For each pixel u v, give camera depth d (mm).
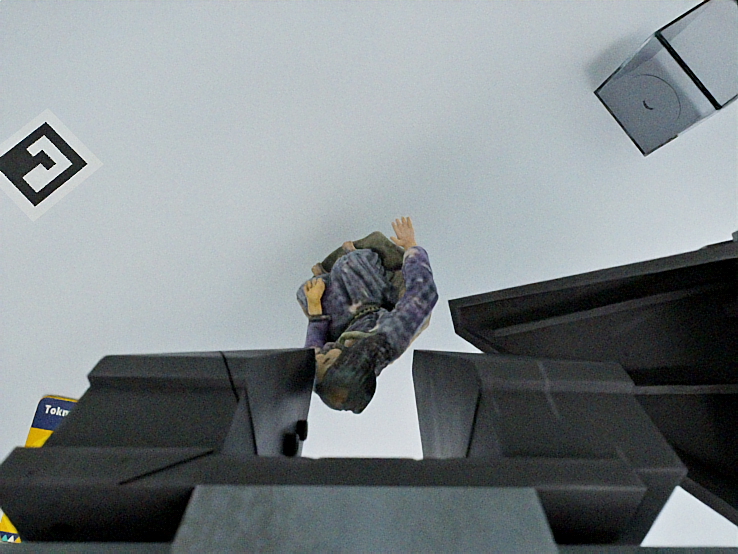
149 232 334
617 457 57
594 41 392
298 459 51
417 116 367
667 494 58
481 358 77
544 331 120
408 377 328
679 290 98
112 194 337
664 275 104
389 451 317
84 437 57
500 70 380
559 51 388
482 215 355
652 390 100
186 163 346
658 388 100
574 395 67
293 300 332
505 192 360
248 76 363
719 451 98
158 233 334
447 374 93
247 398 68
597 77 386
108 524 52
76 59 355
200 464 50
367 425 319
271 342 325
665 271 104
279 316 329
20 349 312
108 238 331
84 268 326
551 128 374
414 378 153
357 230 345
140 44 361
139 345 318
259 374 74
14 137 340
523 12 393
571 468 51
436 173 359
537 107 376
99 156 342
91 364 314
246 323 326
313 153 355
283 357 96
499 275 347
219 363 68
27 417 305
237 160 349
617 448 58
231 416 61
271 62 367
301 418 126
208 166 346
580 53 389
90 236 330
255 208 343
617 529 53
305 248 340
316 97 364
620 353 109
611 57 391
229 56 365
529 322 118
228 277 332
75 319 319
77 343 316
